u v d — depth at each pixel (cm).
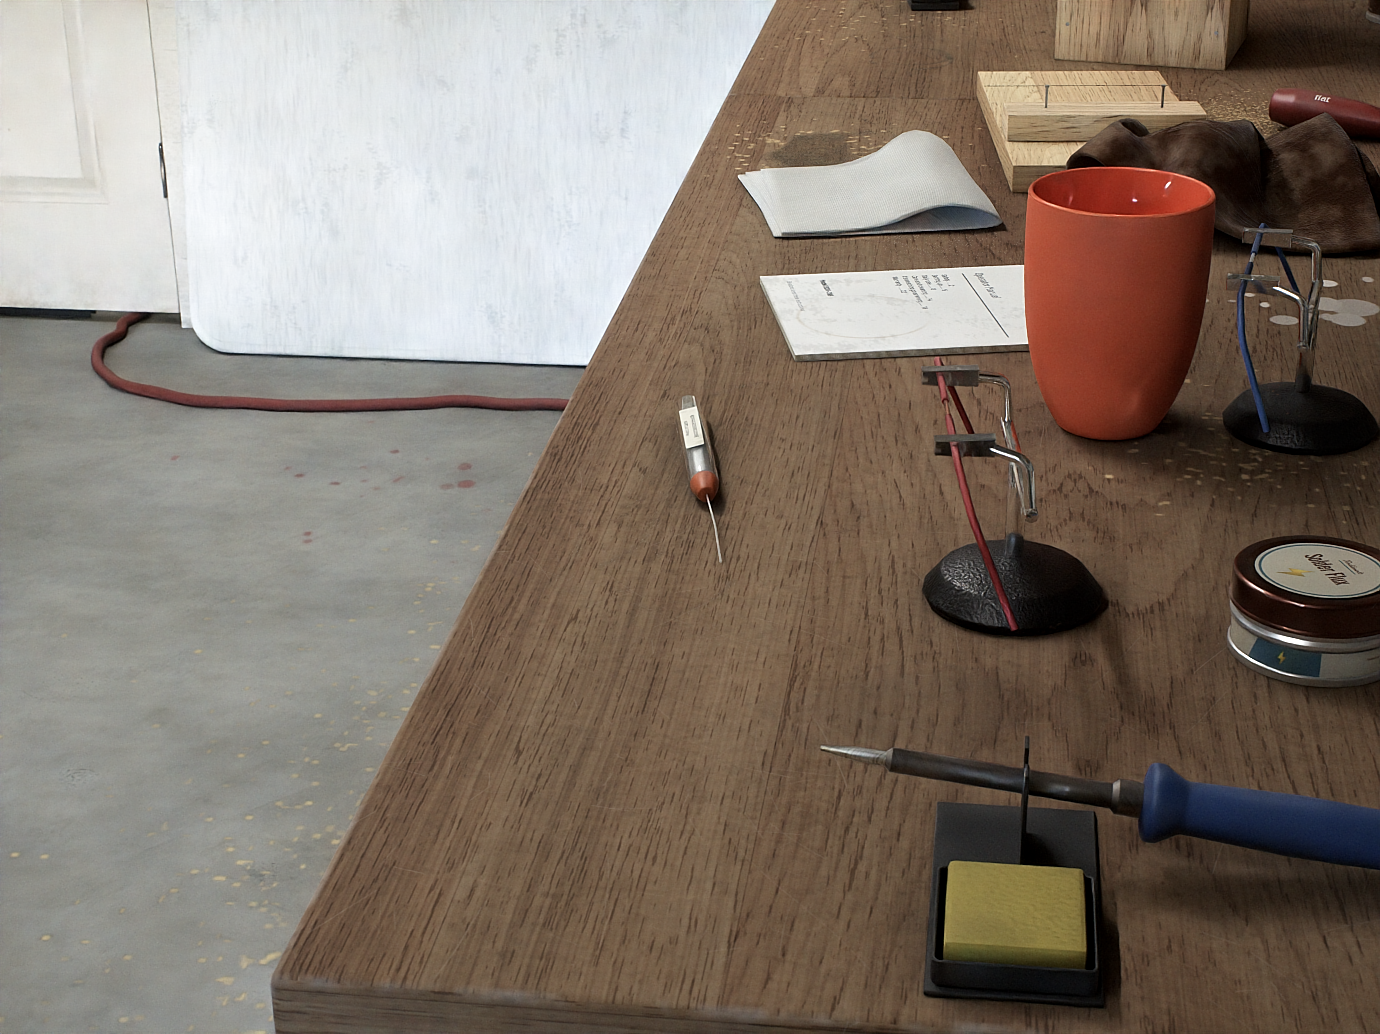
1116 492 106.7
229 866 245.3
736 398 118.6
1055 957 70.1
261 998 223.3
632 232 378.5
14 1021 220.3
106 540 323.9
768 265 139.4
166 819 254.3
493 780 83.1
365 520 329.3
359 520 329.4
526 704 88.3
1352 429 110.9
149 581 311.2
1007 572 94.5
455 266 384.1
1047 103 159.2
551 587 97.9
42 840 250.5
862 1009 70.1
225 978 226.4
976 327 127.2
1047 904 72.2
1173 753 84.3
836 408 117.1
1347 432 110.8
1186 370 111.4
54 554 319.7
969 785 82.4
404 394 376.4
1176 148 144.0
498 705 88.3
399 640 294.1
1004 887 73.1
